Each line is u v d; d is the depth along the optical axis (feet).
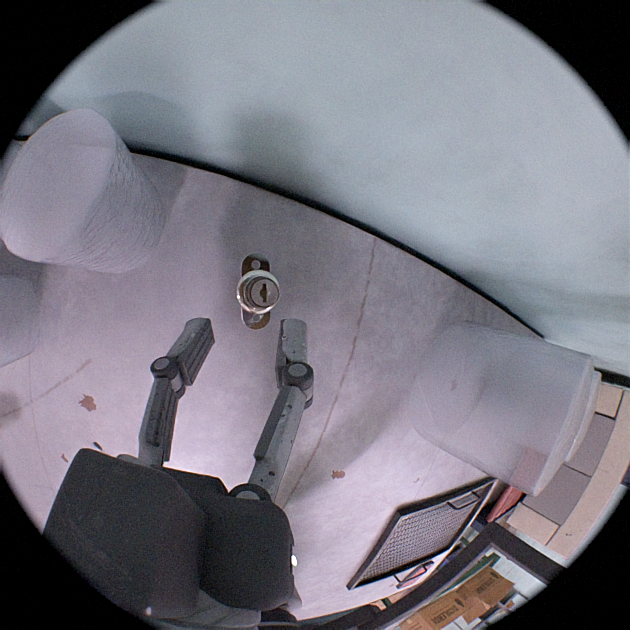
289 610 0.647
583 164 0.176
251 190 0.591
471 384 0.991
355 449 0.797
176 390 0.310
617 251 0.264
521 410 1.295
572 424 1.693
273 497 0.189
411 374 0.841
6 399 0.338
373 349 0.770
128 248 0.498
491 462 1.243
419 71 0.192
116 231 0.479
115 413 0.516
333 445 0.763
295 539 0.767
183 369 0.322
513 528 5.556
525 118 0.180
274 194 0.615
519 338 1.133
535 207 0.338
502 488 2.071
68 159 0.375
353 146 0.400
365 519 0.881
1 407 0.322
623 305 0.405
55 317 0.429
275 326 0.656
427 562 1.259
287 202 0.628
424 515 1.052
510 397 1.183
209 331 0.414
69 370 0.455
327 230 0.676
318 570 0.848
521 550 0.422
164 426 0.241
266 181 0.644
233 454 0.649
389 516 0.937
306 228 0.655
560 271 0.498
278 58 0.218
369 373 0.775
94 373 0.488
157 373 0.286
